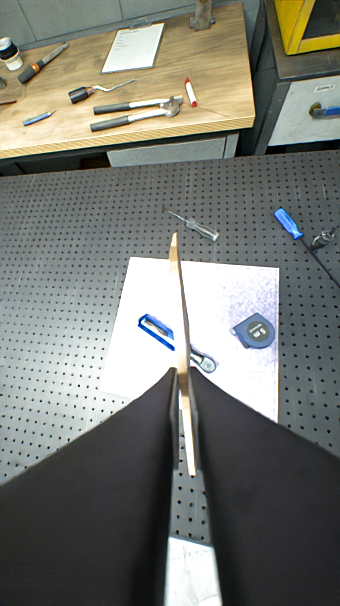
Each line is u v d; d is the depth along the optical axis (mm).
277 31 635
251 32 850
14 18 854
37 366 525
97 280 573
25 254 645
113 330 521
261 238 531
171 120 617
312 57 574
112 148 718
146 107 655
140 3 798
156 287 533
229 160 626
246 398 424
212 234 529
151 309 517
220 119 585
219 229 559
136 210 626
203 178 621
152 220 605
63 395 492
